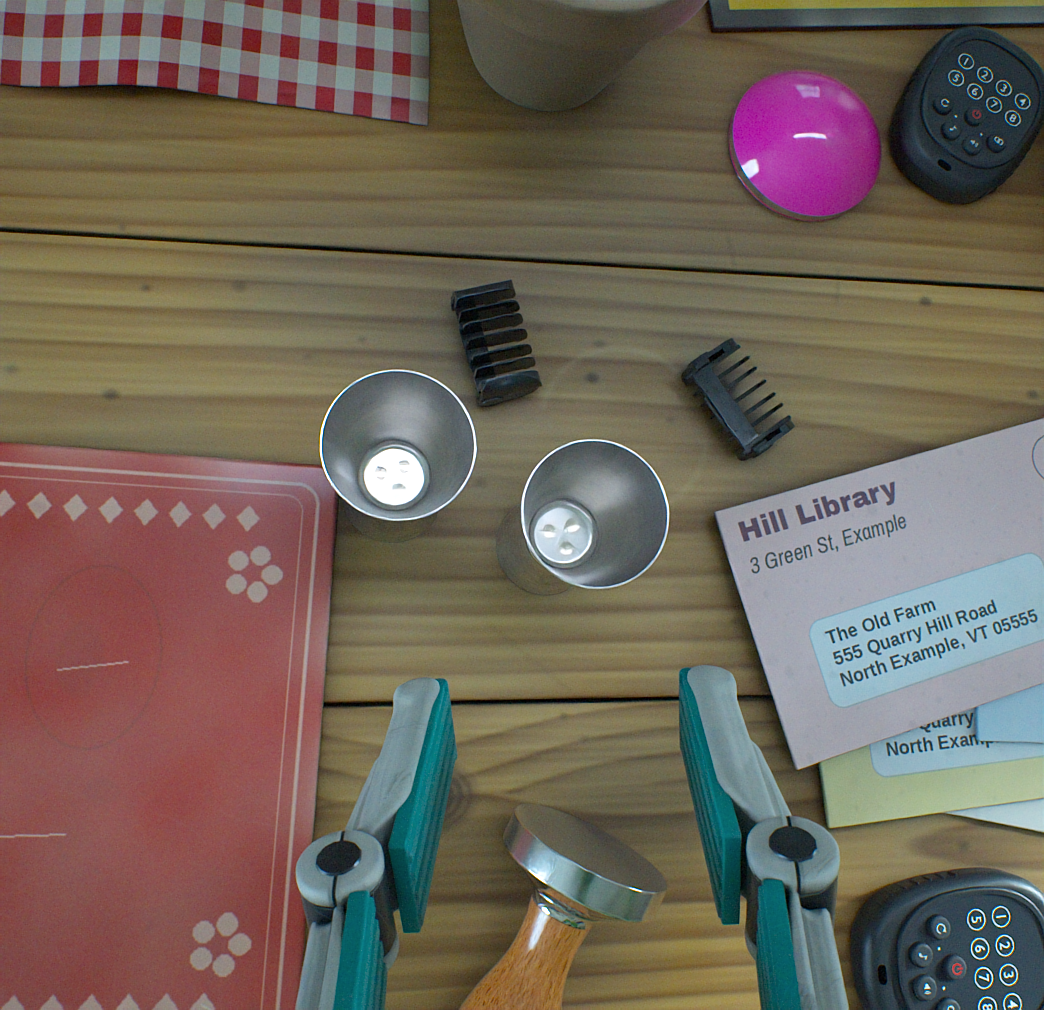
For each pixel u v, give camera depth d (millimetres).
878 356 407
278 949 325
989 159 415
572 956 316
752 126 400
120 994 315
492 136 394
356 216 379
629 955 349
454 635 358
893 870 370
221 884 326
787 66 423
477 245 385
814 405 398
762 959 164
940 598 382
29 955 313
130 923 319
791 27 423
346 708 347
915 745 375
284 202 375
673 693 368
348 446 307
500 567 365
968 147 411
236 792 332
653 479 292
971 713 381
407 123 389
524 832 309
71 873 319
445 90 394
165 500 344
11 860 317
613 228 396
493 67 372
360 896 173
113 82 363
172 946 320
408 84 391
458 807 348
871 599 377
